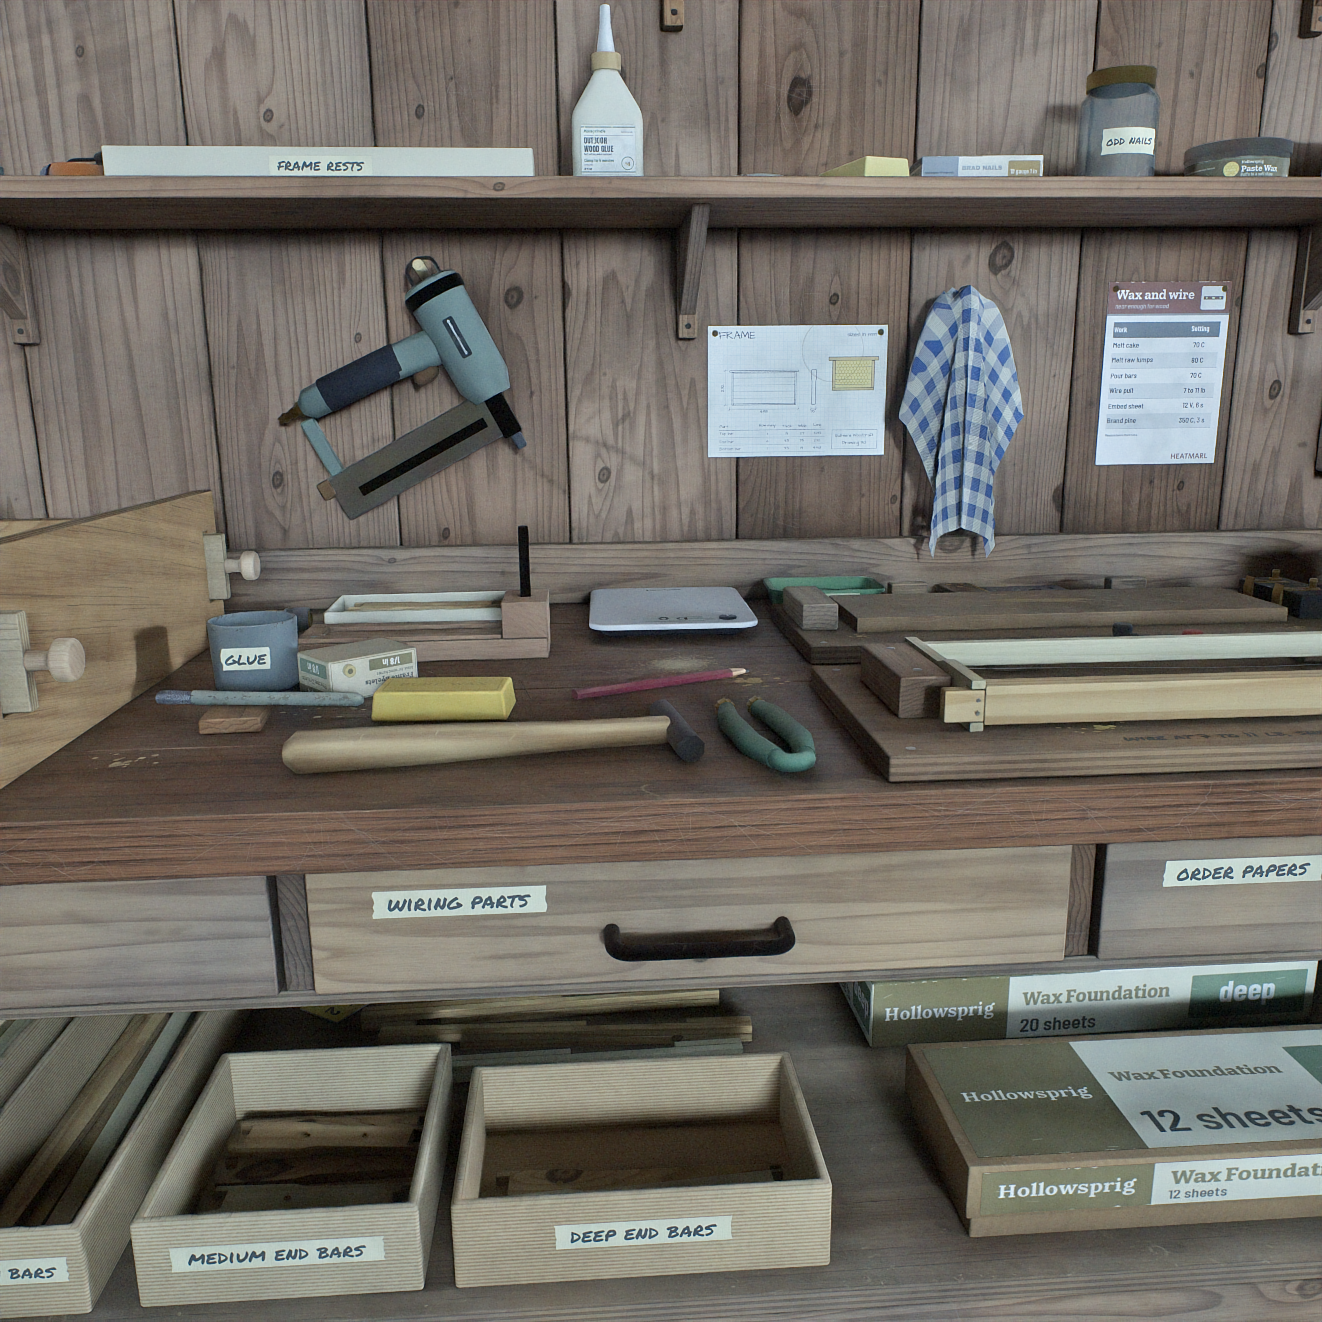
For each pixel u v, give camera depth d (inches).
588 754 30.37
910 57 49.27
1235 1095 36.43
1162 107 50.47
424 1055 39.48
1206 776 28.08
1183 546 53.90
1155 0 49.41
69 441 50.61
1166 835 28.01
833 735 31.81
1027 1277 32.52
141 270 49.16
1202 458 54.27
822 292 51.33
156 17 46.93
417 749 29.13
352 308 50.11
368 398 51.05
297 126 48.25
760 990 48.30
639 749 30.75
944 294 50.42
